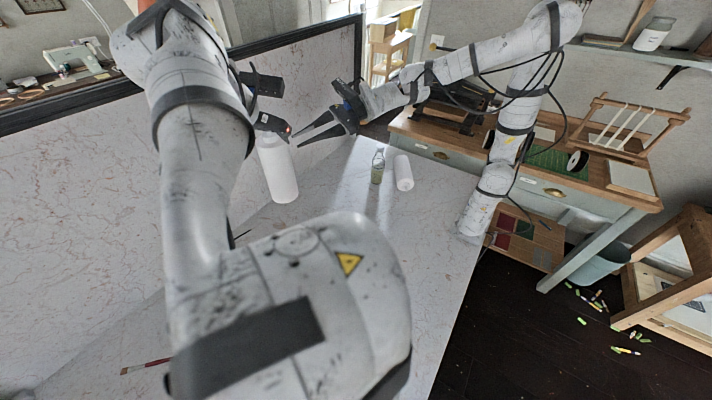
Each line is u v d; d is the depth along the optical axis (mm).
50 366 691
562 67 1435
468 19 1532
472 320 1593
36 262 580
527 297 1699
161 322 802
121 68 252
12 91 2096
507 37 575
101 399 665
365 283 110
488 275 1811
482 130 1513
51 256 599
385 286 114
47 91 2155
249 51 781
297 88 1042
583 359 1446
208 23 263
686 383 1369
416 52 1782
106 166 617
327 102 1247
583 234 1914
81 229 626
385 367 121
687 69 1204
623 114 1416
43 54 2207
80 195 598
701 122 1280
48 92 2141
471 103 1419
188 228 123
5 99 2037
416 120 1575
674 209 1546
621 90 1364
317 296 102
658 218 1617
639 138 1406
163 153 159
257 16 1626
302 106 1110
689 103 1264
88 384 688
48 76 2397
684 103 1272
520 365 1423
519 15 1402
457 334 1534
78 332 715
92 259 672
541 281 1711
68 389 680
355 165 1381
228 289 100
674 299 1282
